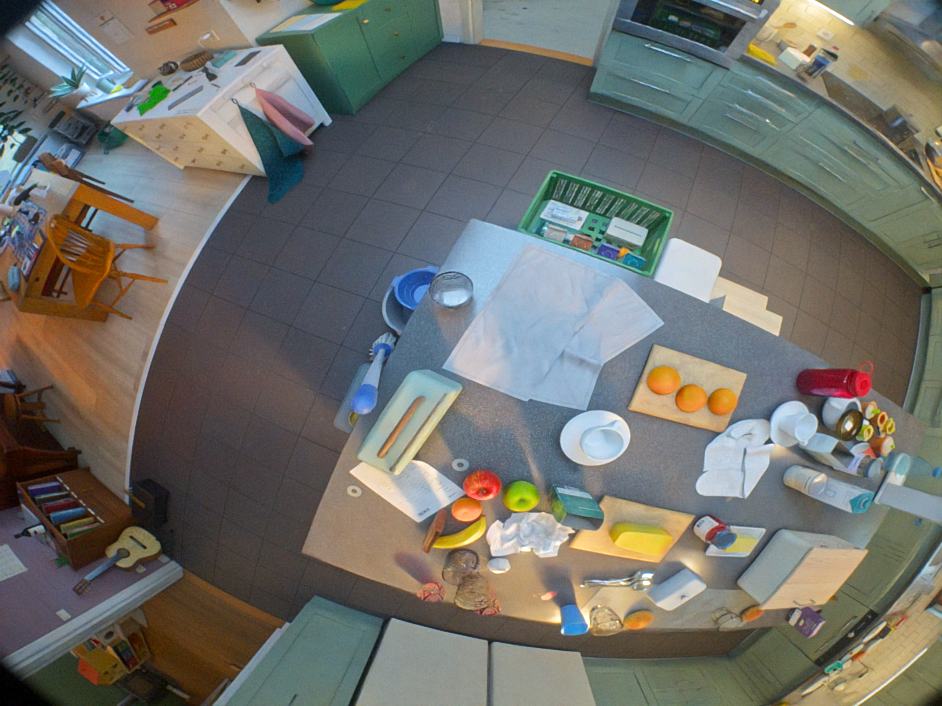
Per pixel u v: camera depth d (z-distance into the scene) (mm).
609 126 1749
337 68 1275
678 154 1739
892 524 1189
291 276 1704
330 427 1664
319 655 1038
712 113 1404
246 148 1339
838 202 1532
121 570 1172
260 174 1674
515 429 762
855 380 565
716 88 1183
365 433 762
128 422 1662
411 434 623
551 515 749
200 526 1627
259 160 1483
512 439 761
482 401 765
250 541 1625
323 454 1656
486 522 750
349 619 1437
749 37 708
